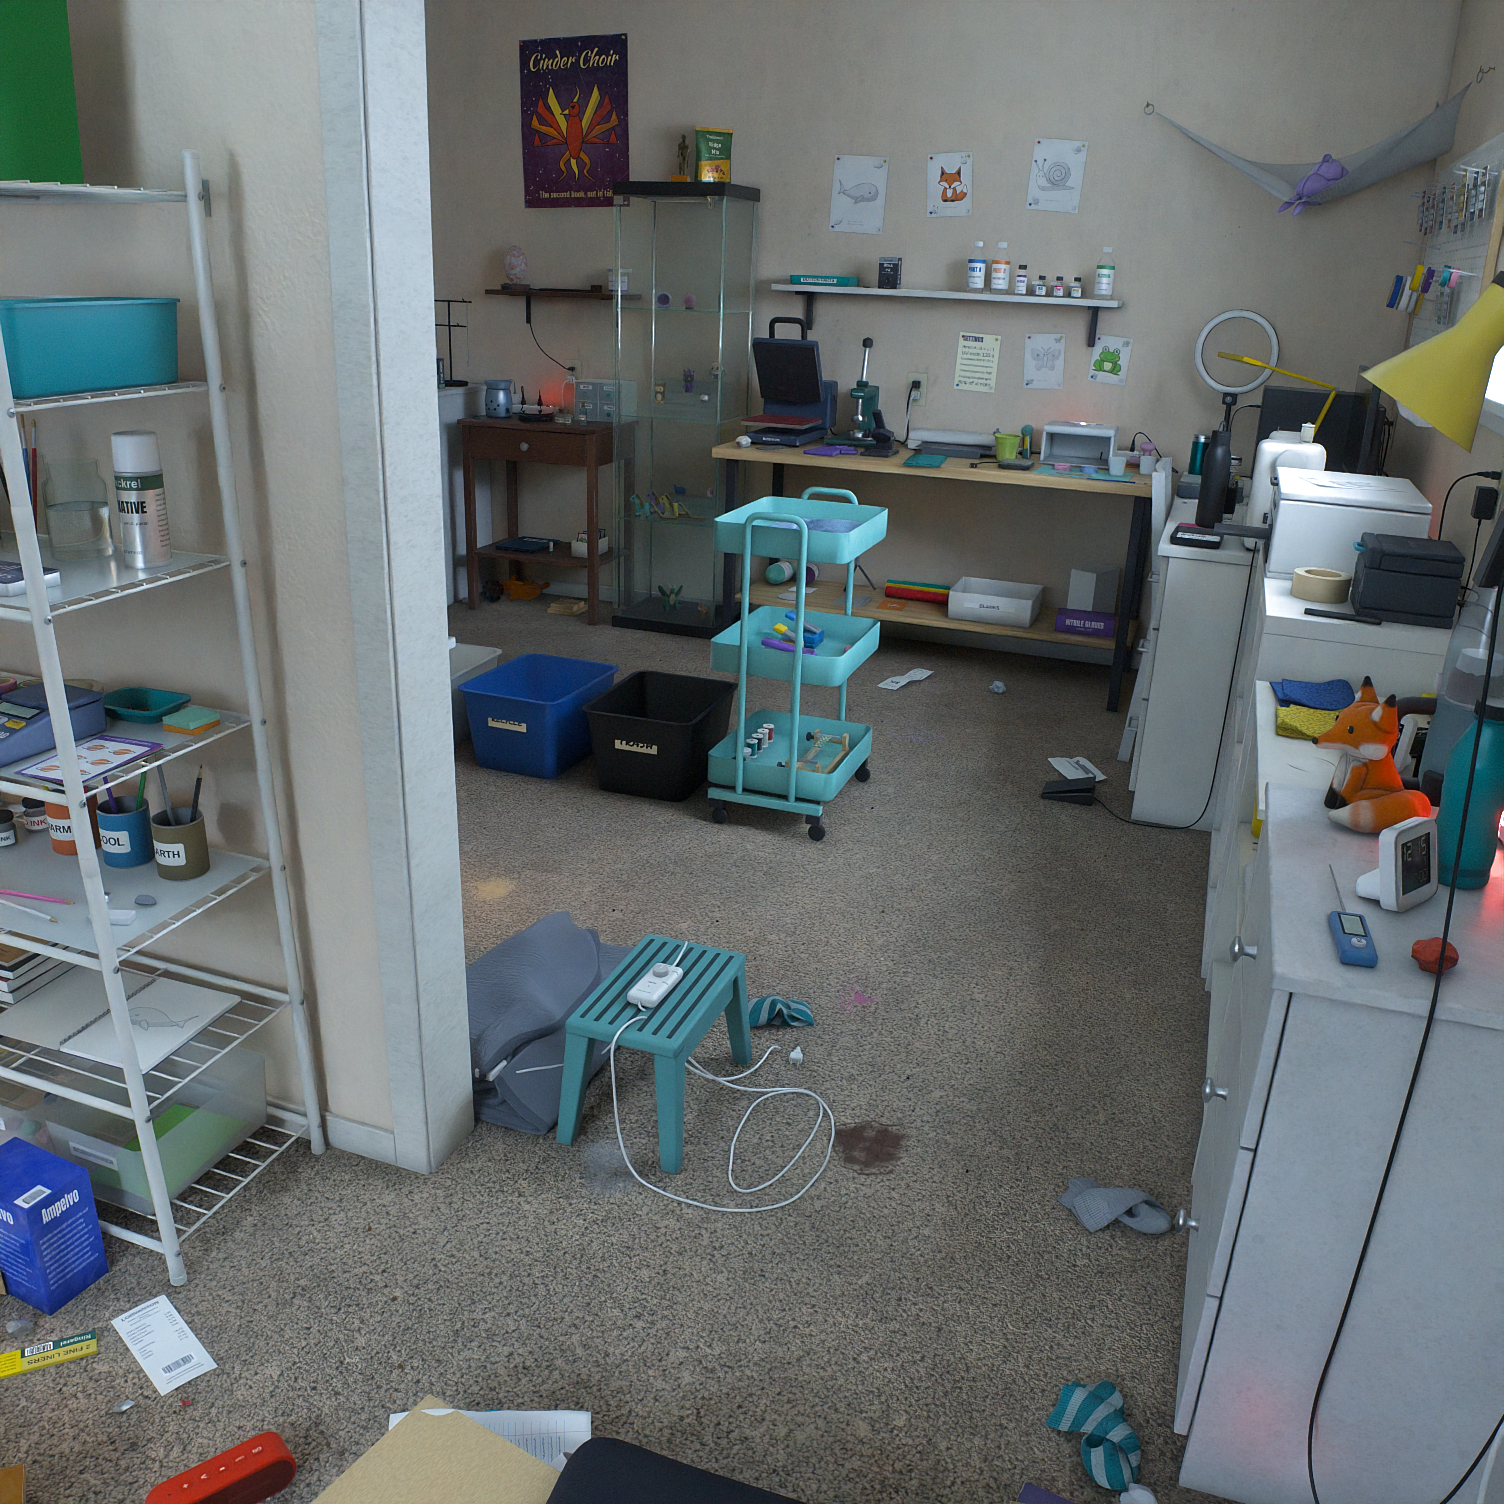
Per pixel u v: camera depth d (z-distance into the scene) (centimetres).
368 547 167.0
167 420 172.8
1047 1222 196.9
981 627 452.0
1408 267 410.0
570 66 479.6
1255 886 173.3
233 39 151.3
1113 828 340.8
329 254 155.1
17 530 135.4
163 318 151.6
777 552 306.8
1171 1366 170.5
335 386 162.2
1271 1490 148.4
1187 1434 150.7
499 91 492.2
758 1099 223.5
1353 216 410.6
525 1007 232.2
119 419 175.5
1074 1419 159.5
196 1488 140.9
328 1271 181.3
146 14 154.1
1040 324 454.7
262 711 176.3
